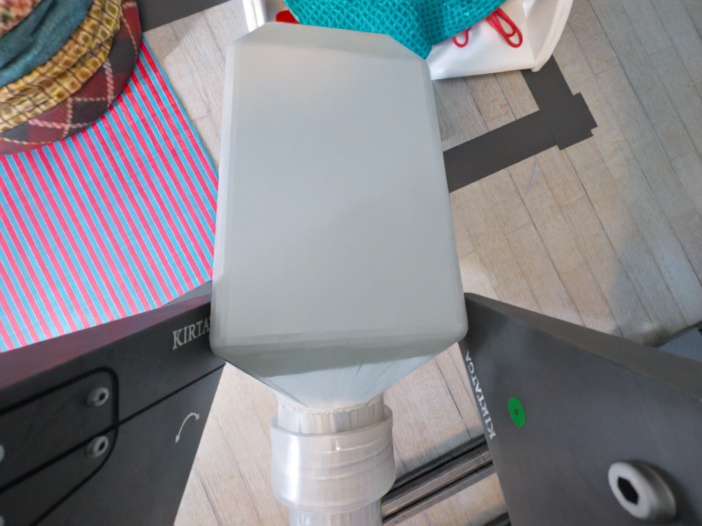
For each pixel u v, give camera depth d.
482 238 0.262
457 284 0.087
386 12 0.231
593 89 0.279
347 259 0.083
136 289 0.240
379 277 0.083
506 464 0.068
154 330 0.058
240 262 0.078
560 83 0.277
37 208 0.241
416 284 0.085
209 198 0.249
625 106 0.279
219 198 0.084
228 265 0.078
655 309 0.266
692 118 0.282
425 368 0.251
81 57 0.214
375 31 0.238
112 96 0.244
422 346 0.085
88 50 0.214
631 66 0.283
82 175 0.245
